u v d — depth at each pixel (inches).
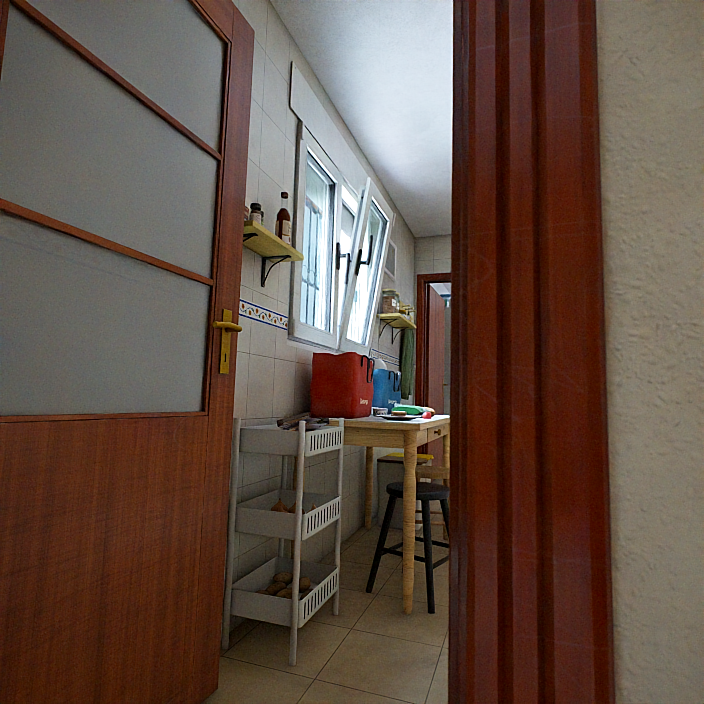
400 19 80.30
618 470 8.39
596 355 8.27
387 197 147.02
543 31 9.22
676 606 7.89
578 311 8.40
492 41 9.60
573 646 7.87
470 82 9.74
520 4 9.45
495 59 9.53
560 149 8.83
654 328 8.45
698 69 8.68
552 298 8.59
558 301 8.55
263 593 64.68
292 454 61.41
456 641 10.94
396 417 77.86
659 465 8.19
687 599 7.85
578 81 8.83
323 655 59.92
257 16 73.29
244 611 61.20
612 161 8.99
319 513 64.49
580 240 8.51
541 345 8.68
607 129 9.09
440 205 156.10
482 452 8.78
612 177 8.96
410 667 57.80
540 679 8.06
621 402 8.49
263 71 74.92
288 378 82.34
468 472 8.92
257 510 62.19
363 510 121.82
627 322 8.60
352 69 92.83
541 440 8.52
